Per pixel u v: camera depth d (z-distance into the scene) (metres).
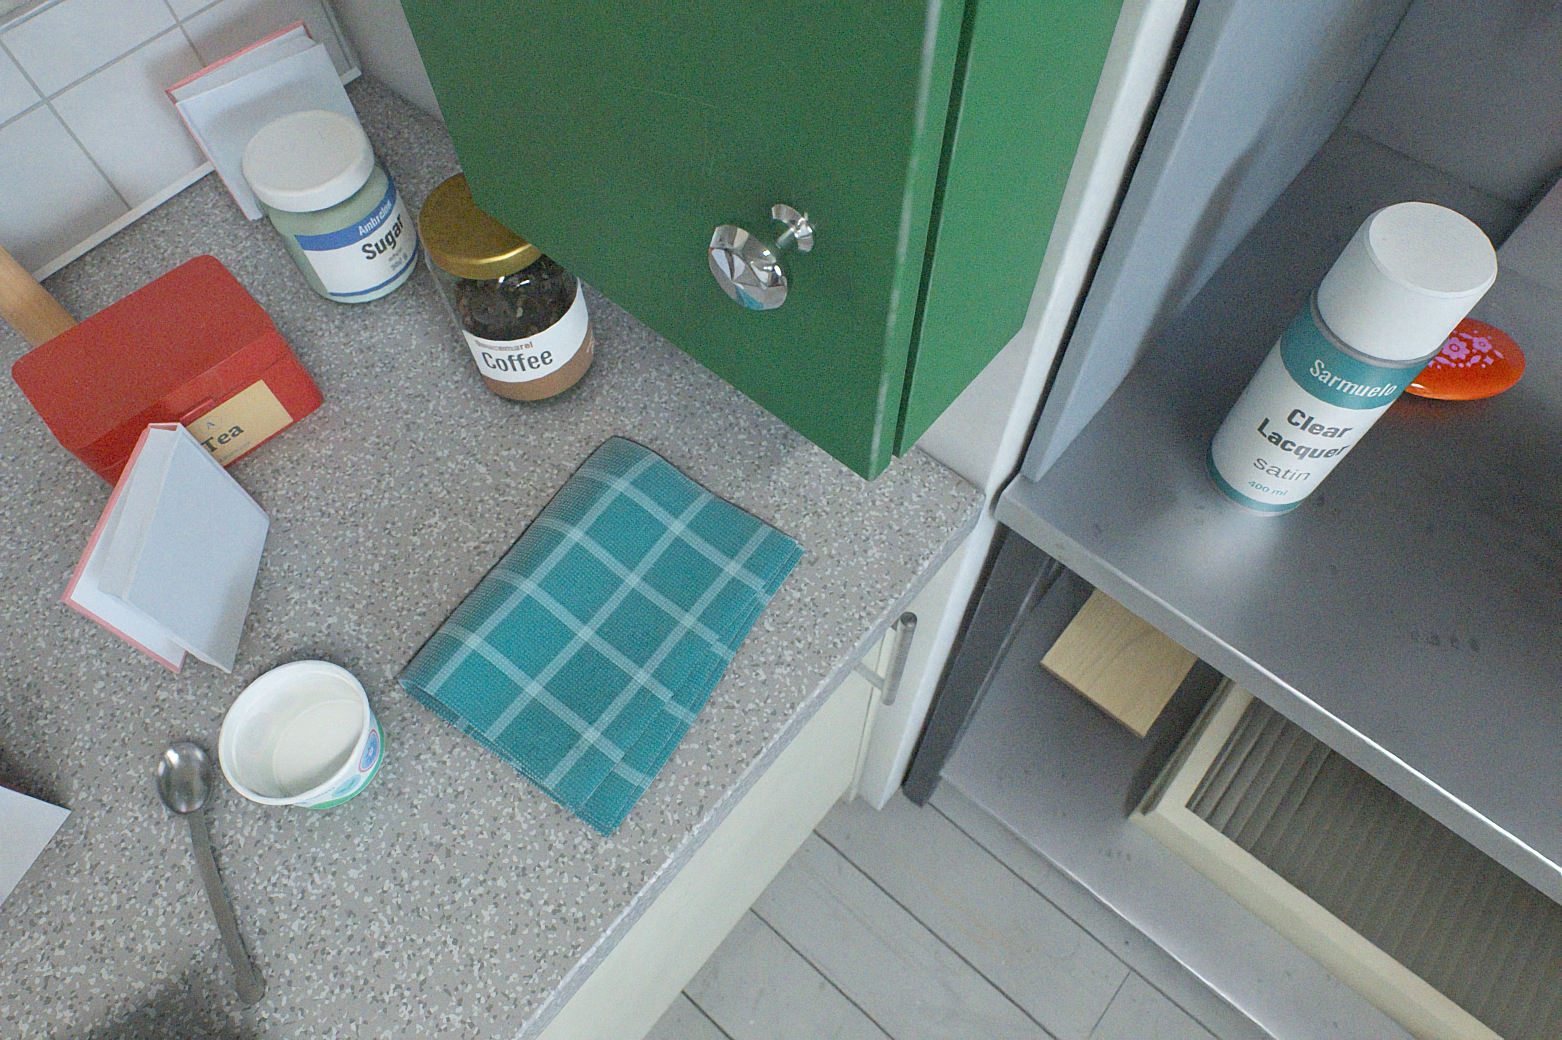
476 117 0.459
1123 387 0.673
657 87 0.348
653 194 0.400
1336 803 1.142
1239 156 0.521
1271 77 0.466
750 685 0.566
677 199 0.391
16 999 0.492
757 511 0.619
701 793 0.537
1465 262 0.461
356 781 0.526
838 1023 1.299
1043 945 1.341
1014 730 1.261
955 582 0.748
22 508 0.623
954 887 1.377
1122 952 1.337
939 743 1.158
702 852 0.786
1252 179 0.601
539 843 0.526
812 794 1.079
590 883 0.516
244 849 0.525
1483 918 1.094
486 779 0.542
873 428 0.413
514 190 0.487
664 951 0.920
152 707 0.562
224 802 0.537
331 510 0.621
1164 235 0.486
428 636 0.581
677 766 0.544
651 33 0.329
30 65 0.631
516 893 0.514
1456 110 0.729
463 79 0.441
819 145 0.312
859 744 1.141
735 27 0.300
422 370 0.671
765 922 1.363
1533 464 0.642
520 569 0.571
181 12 0.682
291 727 0.554
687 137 0.357
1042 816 1.211
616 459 0.613
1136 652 1.281
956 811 1.426
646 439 0.644
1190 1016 1.305
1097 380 0.585
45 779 0.543
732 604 0.582
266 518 0.613
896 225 0.314
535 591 0.566
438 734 0.554
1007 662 1.303
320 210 0.657
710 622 0.577
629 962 0.816
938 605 0.796
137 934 0.506
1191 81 0.379
